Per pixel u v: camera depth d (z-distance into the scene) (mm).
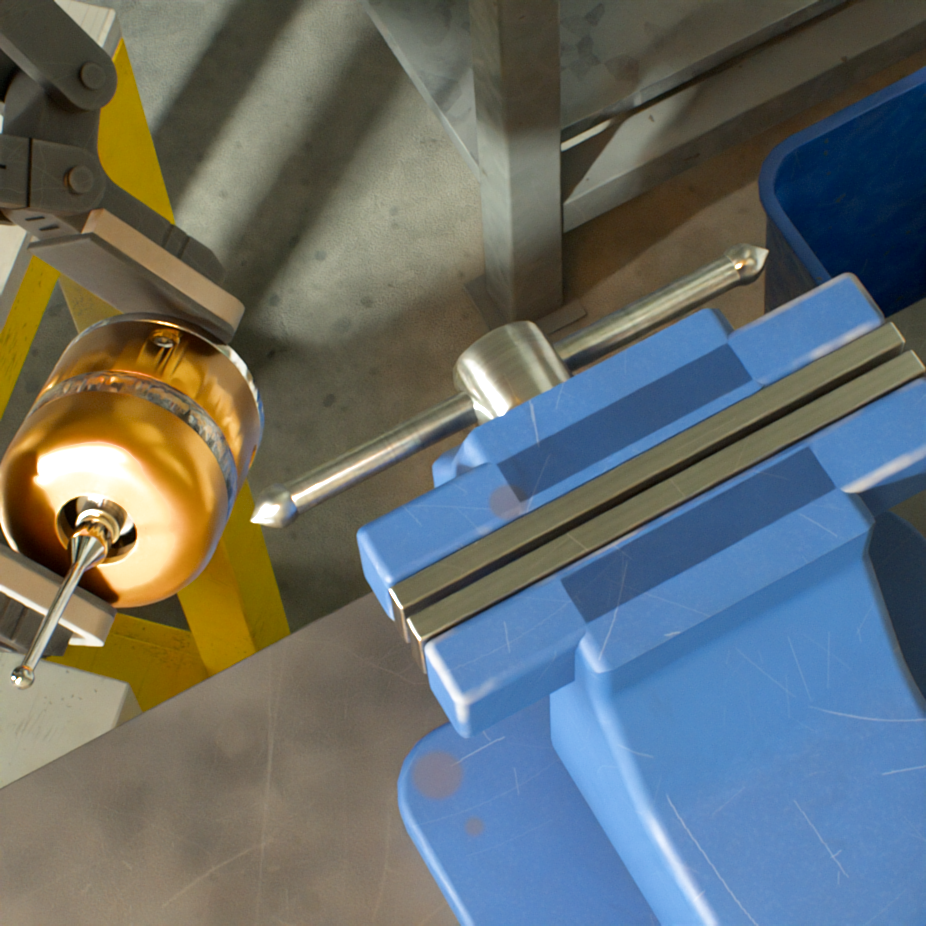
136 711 1358
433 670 605
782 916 626
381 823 715
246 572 1276
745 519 613
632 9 1686
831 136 1369
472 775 705
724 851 632
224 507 462
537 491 618
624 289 1780
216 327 479
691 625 602
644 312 721
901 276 1563
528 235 1654
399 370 1761
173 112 1855
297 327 1778
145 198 961
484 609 608
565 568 610
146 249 467
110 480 449
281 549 1708
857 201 1449
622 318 721
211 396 467
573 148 1665
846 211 1452
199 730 728
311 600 1692
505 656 601
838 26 1697
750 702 632
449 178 1823
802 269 1353
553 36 1466
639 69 1666
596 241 1797
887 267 1542
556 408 627
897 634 717
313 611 1689
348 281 1791
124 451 447
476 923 687
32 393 1764
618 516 615
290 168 1831
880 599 636
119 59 893
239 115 1852
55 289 1798
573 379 630
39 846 716
